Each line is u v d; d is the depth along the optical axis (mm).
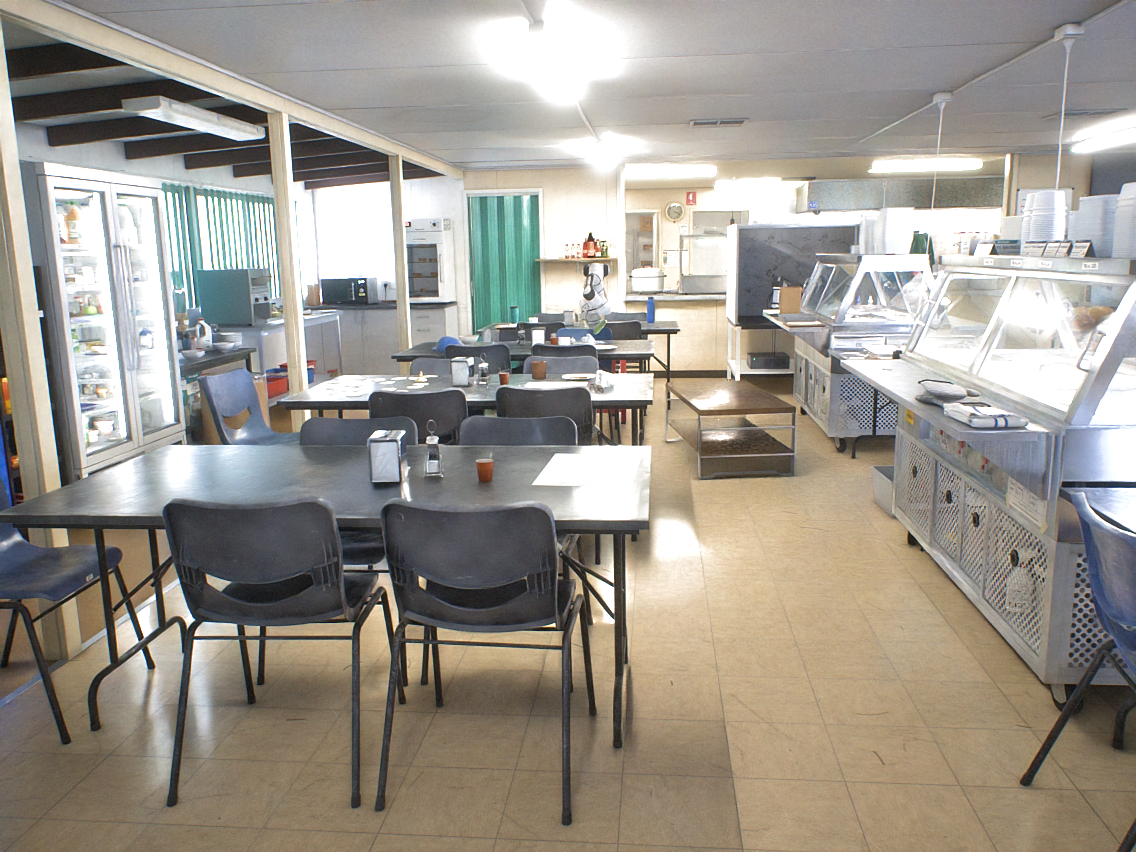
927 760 2520
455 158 8785
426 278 10069
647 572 4028
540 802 2362
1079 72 4939
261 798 2403
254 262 8476
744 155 9031
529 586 2279
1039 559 2745
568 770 2290
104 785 2477
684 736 2668
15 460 4419
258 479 2806
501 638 3370
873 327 6056
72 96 4788
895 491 4365
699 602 3676
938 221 13337
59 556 3004
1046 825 2229
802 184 12665
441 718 2799
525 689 2974
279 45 3936
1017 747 2576
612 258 9645
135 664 3213
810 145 8250
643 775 2474
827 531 4557
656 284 10154
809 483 5486
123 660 2899
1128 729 2659
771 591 3778
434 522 2228
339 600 2412
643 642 3312
